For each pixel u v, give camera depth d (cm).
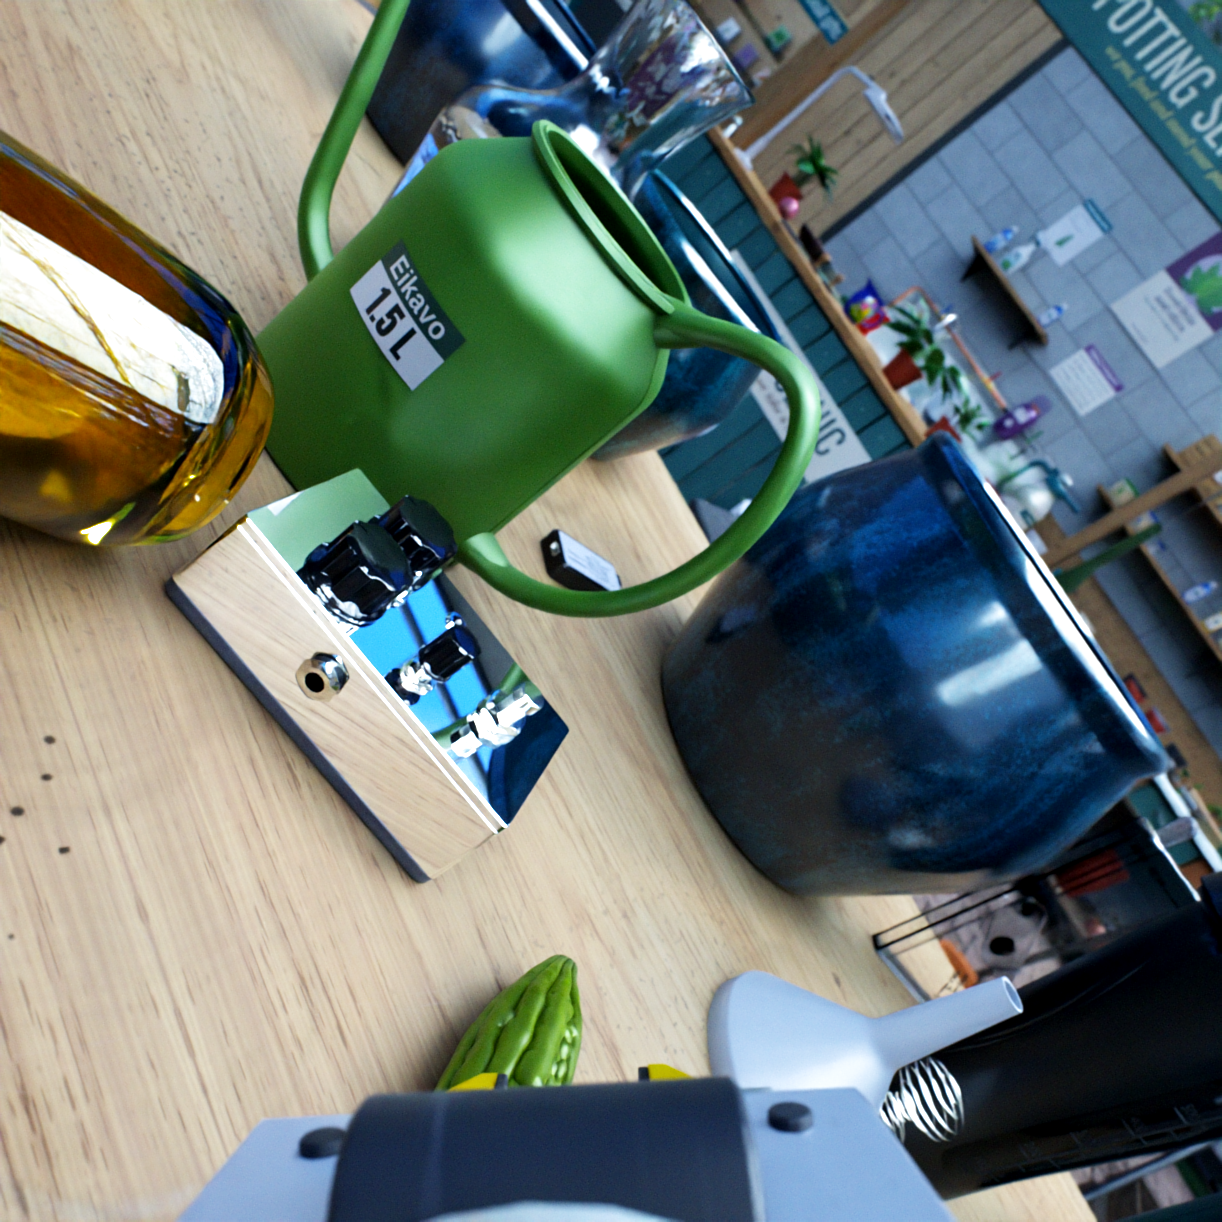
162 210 38.3
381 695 27.1
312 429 34.0
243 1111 21.2
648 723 47.9
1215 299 465.6
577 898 35.3
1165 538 475.3
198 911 23.0
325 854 27.0
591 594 36.8
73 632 24.4
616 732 44.7
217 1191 11.2
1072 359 496.0
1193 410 470.1
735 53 574.1
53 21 39.6
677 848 43.3
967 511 41.0
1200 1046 37.2
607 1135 9.8
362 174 57.7
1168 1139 38.7
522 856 34.0
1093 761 40.7
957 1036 34.9
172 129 42.5
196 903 23.1
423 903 29.0
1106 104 489.8
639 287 32.1
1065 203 498.7
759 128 338.7
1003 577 39.5
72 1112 18.6
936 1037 35.0
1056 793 41.0
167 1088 20.2
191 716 25.9
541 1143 9.8
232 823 25.1
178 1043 20.9
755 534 33.8
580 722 42.5
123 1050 19.9
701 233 64.1
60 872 20.9
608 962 34.6
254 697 28.1
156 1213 18.8
